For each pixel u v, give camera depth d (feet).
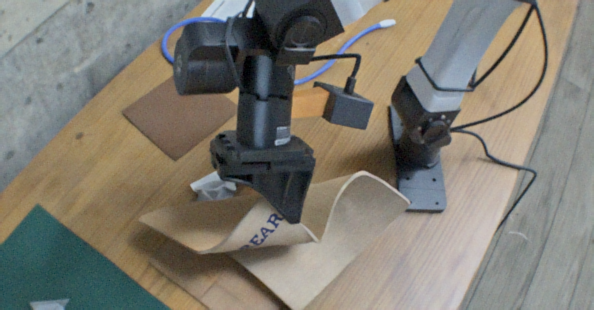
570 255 5.210
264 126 1.736
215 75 1.592
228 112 2.714
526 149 2.681
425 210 2.424
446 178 2.554
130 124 2.657
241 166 1.758
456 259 2.311
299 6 1.443
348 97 1.785
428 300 2.198
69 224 2.318
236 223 2.153
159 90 2.783
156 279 2.199
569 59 6.980
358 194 2.167
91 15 2.545
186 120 2.675
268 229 1.982
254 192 2.465
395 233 2.376
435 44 1.998
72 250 2.240
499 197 2.505
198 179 2.491
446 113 2.177
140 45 3.061
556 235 5.346
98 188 2.435
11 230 2.276
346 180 2.054
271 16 1.486
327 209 2.041
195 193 2.448
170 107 2.720
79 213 2.354
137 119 2.663
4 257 2.187
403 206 2.114
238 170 1.760
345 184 2.043
